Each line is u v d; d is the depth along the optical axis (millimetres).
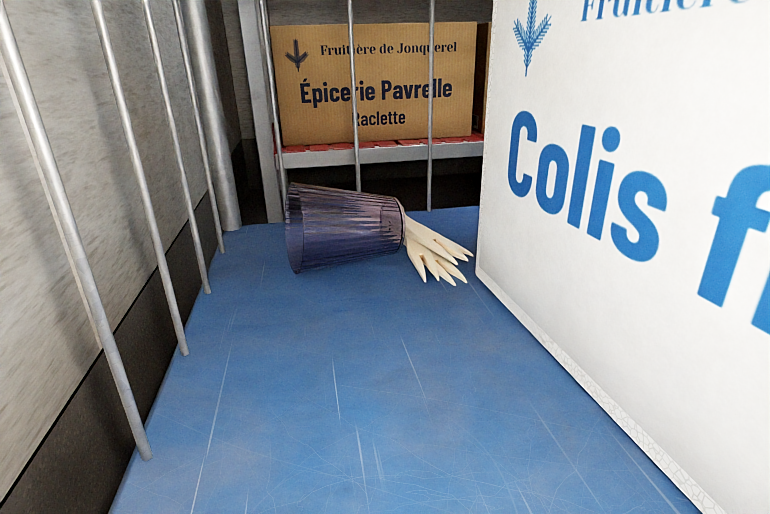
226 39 1203
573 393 267
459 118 943
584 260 250
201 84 466
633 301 217
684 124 179
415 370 290
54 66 335
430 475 218
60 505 291
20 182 282
